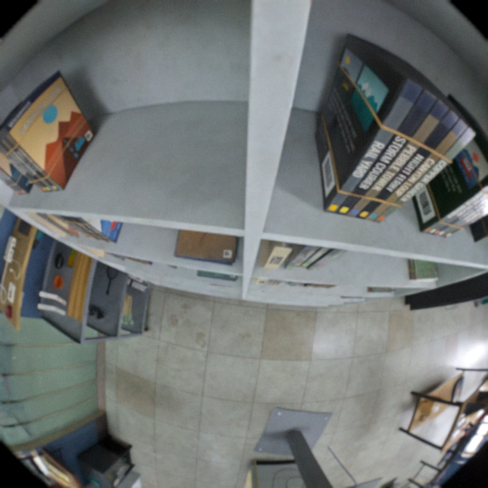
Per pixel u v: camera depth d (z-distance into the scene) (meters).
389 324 1.350
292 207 0.212
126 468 0.696
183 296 1.457
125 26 0.122
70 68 0.156
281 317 1.411
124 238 0.461
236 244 0.436
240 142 0.246
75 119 0.203
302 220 0.207
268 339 1.353
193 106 0.282
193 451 0.942
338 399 1.137
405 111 0.073
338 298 0.888
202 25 0.149
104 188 0.223
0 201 0.195
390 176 0.131
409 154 0.102
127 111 0.292
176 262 0.443
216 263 0.442
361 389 1.151
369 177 0.141
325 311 1.421
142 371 1.218
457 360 1.054
